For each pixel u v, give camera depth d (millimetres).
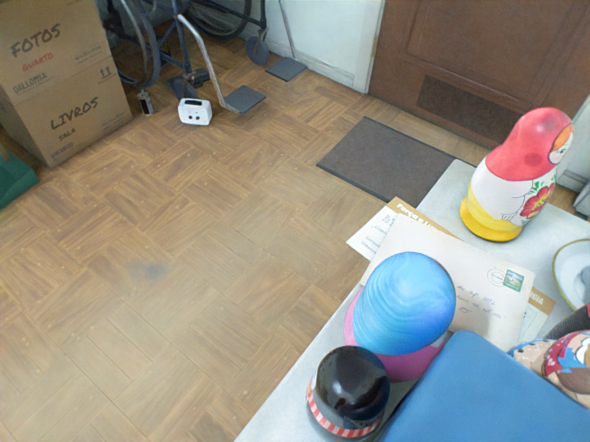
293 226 1503
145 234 1462
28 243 1425
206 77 1998
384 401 284
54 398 1123
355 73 1953
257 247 1443
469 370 235
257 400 1137
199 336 1242
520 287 450
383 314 308
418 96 1835
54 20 1363
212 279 1361
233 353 1214
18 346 1207
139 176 1631
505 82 1558
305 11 1925
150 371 1175
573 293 448
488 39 1500
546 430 217
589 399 263
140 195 1571
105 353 1203
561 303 446
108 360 1190
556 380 281
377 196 1595
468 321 426
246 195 1586
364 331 340
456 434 214
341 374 286
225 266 1393
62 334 1233
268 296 1329
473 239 495
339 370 288
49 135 1555
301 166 1689
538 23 1372
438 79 1726
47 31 1362
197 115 1783
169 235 1463
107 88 1653
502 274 460
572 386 270
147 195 1572
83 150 1710
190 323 1266
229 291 1336
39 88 1434
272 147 1753
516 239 497
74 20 1416
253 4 2092
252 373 1181
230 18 2254
